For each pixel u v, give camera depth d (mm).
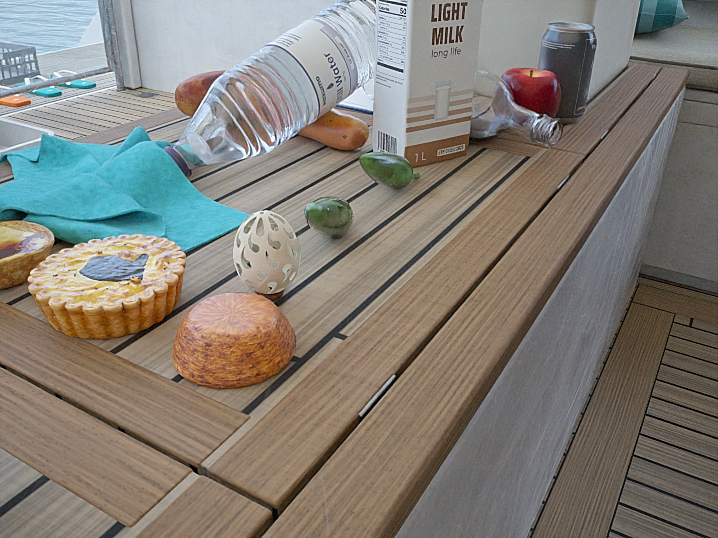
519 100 749
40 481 301
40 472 305
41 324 410
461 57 644
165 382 364
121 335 400
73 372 370
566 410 801
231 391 360
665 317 1247
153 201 565
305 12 2157
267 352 366
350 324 420
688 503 853
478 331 416
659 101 934
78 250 442
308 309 434
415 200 598
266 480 304
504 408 449
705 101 1178
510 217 568
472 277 475
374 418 344
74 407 345
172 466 310
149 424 334
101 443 322
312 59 632
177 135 748
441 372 379
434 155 679
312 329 414
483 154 713
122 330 398
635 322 1229
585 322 731
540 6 838
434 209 581
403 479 307
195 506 290
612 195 650
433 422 342
